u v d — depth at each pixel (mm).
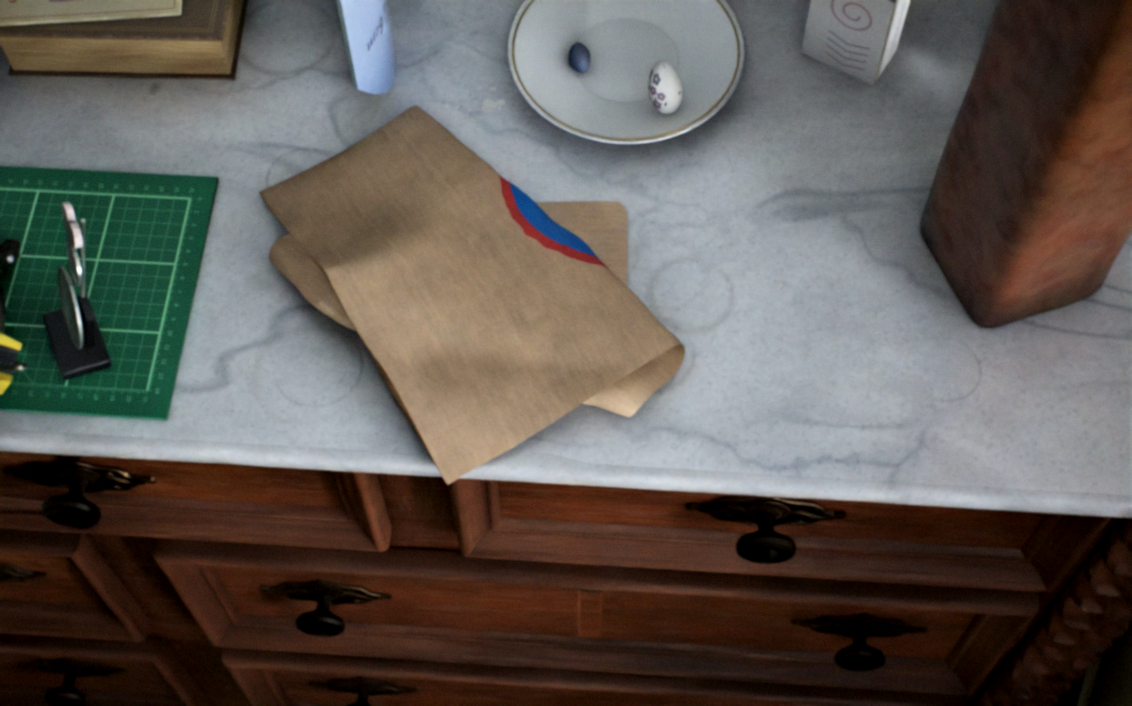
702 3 1057
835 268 970
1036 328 948
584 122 1009
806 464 905
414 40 1063
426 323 926
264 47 1061
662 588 1131
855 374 933
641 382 916
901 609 1187
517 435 906
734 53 1034
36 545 1151
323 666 1369
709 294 962
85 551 1167
